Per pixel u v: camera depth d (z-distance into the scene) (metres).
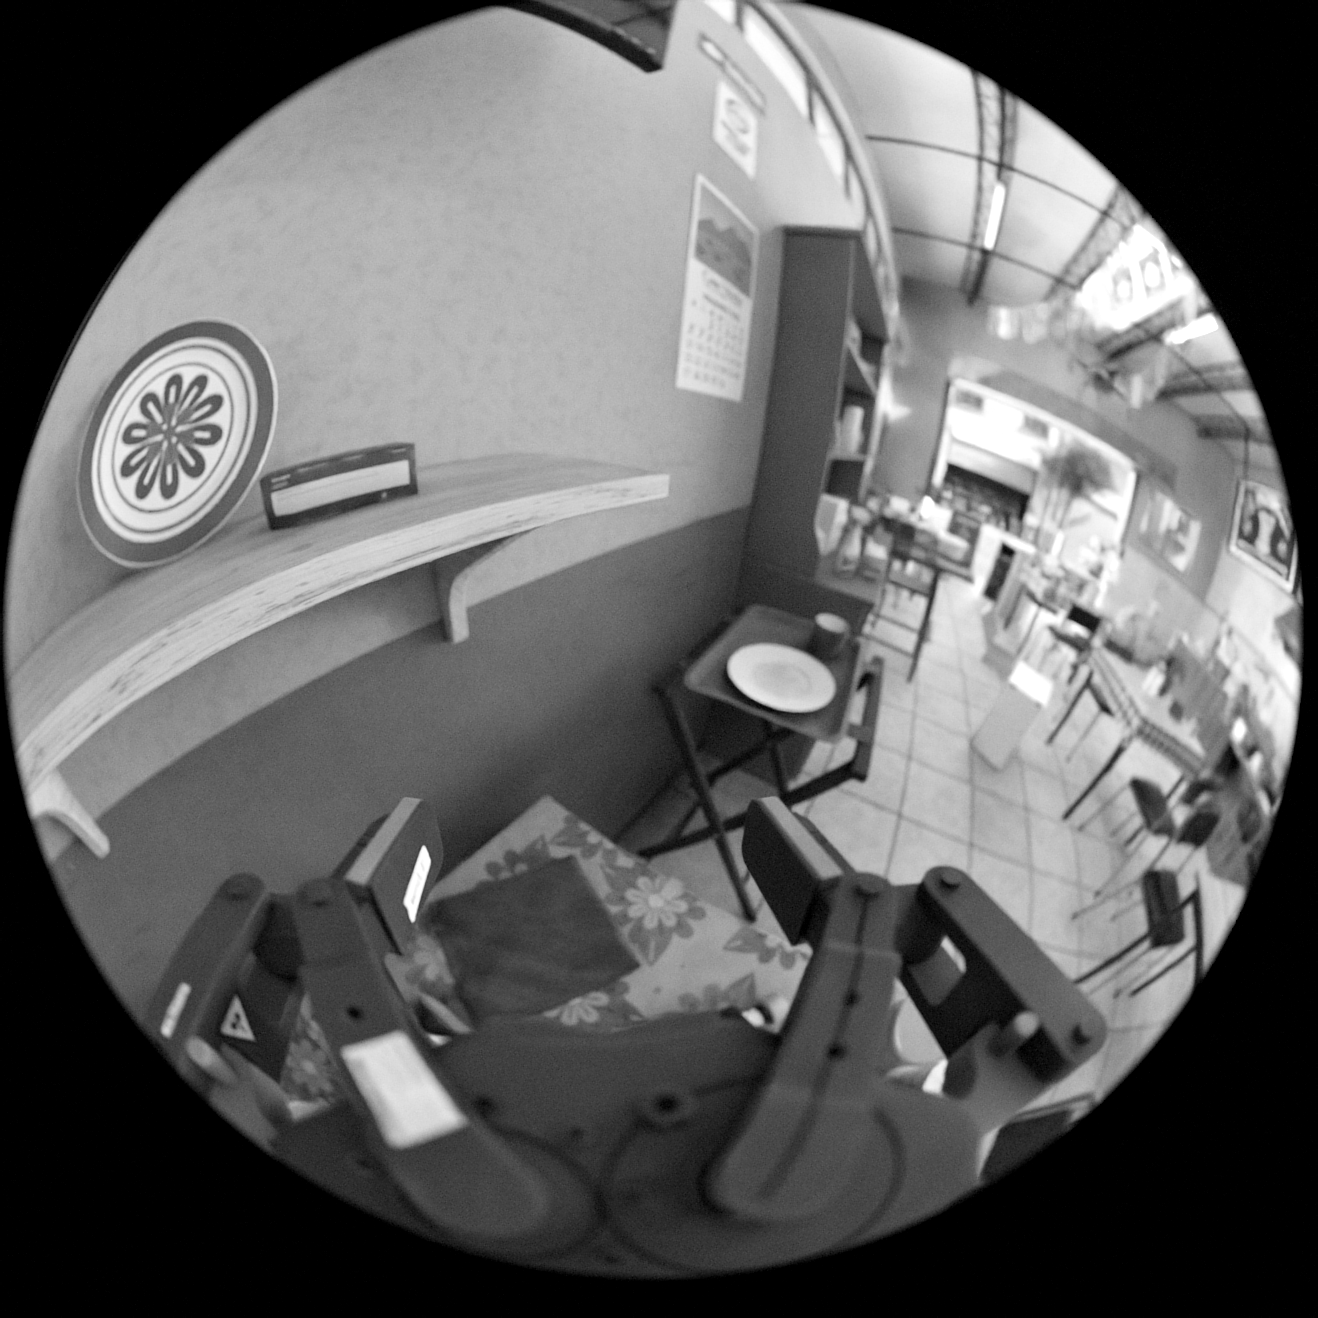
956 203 1.268
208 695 0.205
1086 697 2.144
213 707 0.211
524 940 0.370
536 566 0.540
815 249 0.669
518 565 0.511
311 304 0.165
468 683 0.506
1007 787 1.432
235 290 0.094
